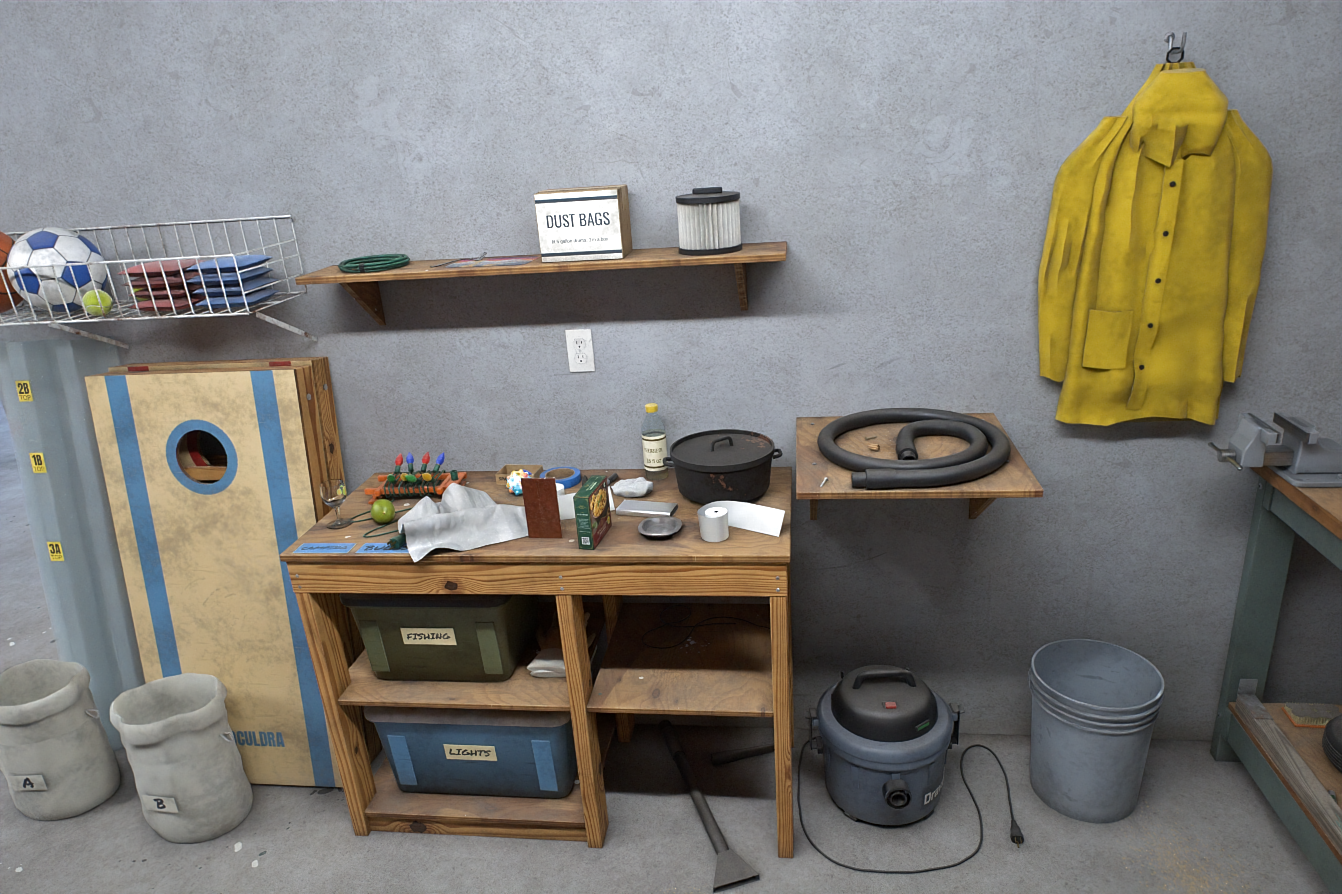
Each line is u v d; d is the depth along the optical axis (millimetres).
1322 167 1974
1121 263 2004
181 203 2367
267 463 2375
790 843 2218
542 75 2128
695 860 2252
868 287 2203
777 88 2068
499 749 2327
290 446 2354
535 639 2467
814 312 2243
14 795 2532
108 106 2299
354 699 2261
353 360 2464
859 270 2191
